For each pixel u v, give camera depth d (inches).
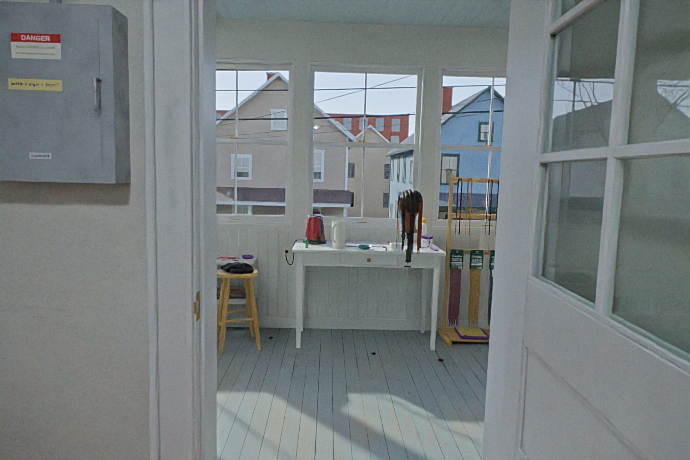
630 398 29.33
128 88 47.95
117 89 45.46
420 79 157.04
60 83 44.39
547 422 41.96
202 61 49.45
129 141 48.51
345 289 160.88
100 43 44.16
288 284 160.21
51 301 50.23
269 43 151.77
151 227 48.47
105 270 50.02
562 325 38.65
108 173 45.46
